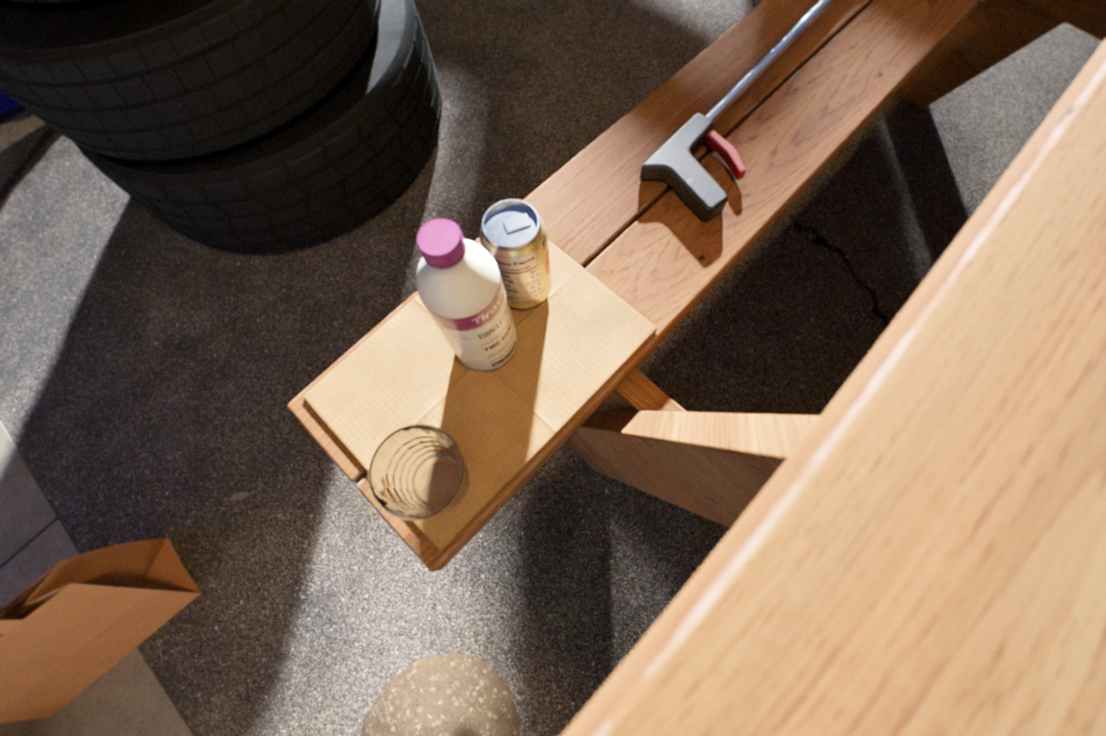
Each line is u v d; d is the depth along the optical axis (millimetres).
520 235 442
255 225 970
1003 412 177
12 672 677
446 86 1262
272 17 718
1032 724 143
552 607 838
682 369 981
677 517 885
